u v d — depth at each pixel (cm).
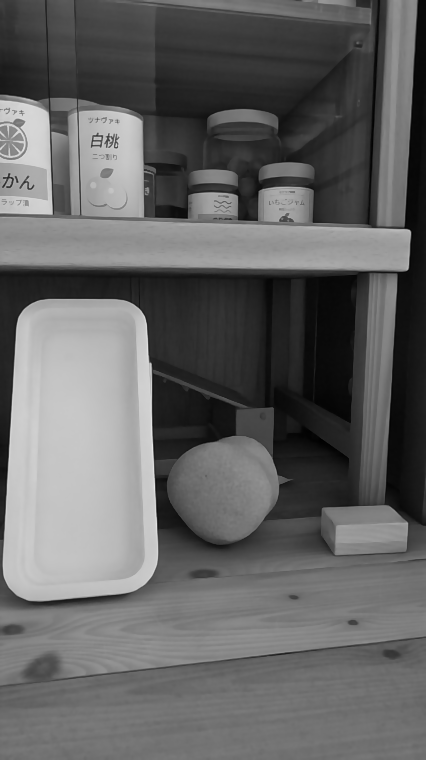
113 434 51.3
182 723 31.3
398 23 50.3
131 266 48.8
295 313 92.5
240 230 49.9
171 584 46.1
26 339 51.2
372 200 53.5
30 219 46.6
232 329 91.0
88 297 86.0
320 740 30.2
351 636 39.4
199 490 52.1
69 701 32.9
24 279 83.9
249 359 92.3
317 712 32.2
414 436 59.2
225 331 90.8
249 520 50.4
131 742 30.0
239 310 90.7
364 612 42.3
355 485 58.1
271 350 88.1
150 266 49.1
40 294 84.7
